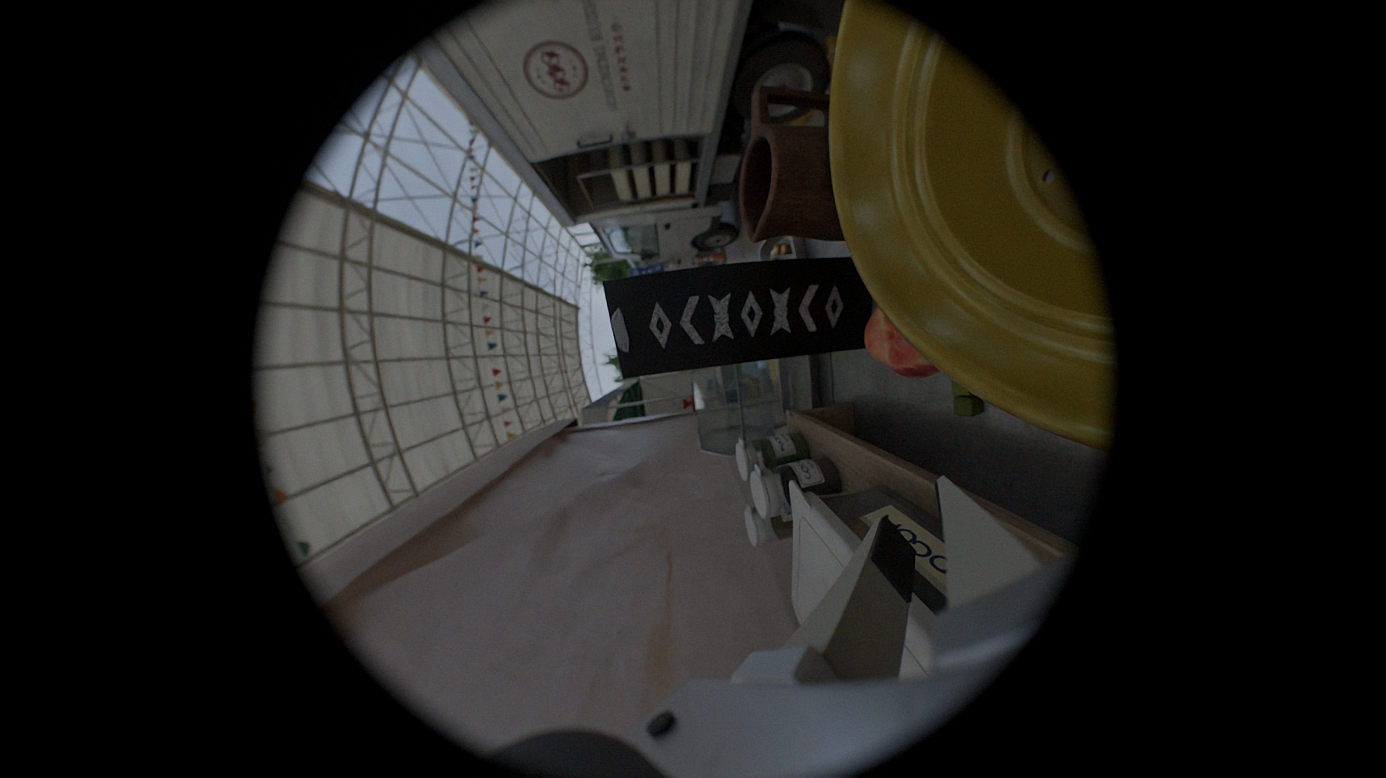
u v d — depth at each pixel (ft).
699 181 5.739
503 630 0.976
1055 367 0.231
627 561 1.538
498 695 0.642
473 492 2.244
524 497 2.494
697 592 1.203
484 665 0.766
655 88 2.881
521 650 0.874
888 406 0.970
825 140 0.550
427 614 0.965
